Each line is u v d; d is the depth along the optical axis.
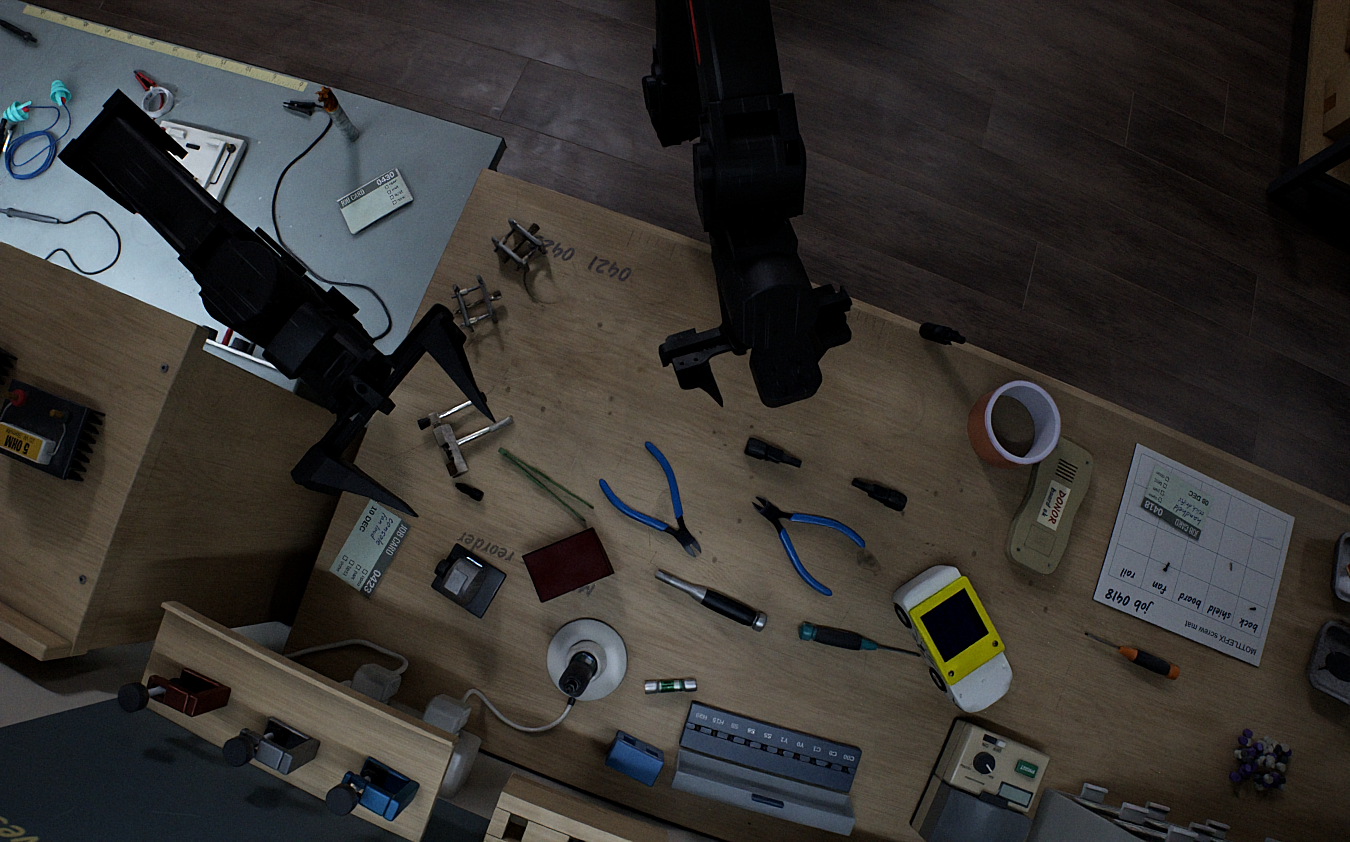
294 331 0.481
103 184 0.653
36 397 0.502
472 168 1.011
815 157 1.868
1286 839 0.759
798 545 0.814
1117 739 0.780
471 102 1.881
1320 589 0.812
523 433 0.830
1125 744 0.779
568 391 0.839
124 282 0.977
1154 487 0.826
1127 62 1.951
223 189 0.992
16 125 1.021
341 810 0.414
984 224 1.848
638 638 0.795
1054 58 1.944
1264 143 1.920
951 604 0.756
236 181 1.005
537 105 1.881
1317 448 1.765
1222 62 1.965
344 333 0.566
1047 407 0.801
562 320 0.852
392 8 1.932
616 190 1.843
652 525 0.808
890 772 0.773
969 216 1.850
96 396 0.526
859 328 0.857
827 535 0.816
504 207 0.875
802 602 0.804
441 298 0.854
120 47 1.046
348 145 1.016
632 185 1.846
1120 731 0.782
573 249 0.867
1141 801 0.768
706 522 0.817
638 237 0.871
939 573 0.769
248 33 1.917
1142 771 0.774
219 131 1.019
